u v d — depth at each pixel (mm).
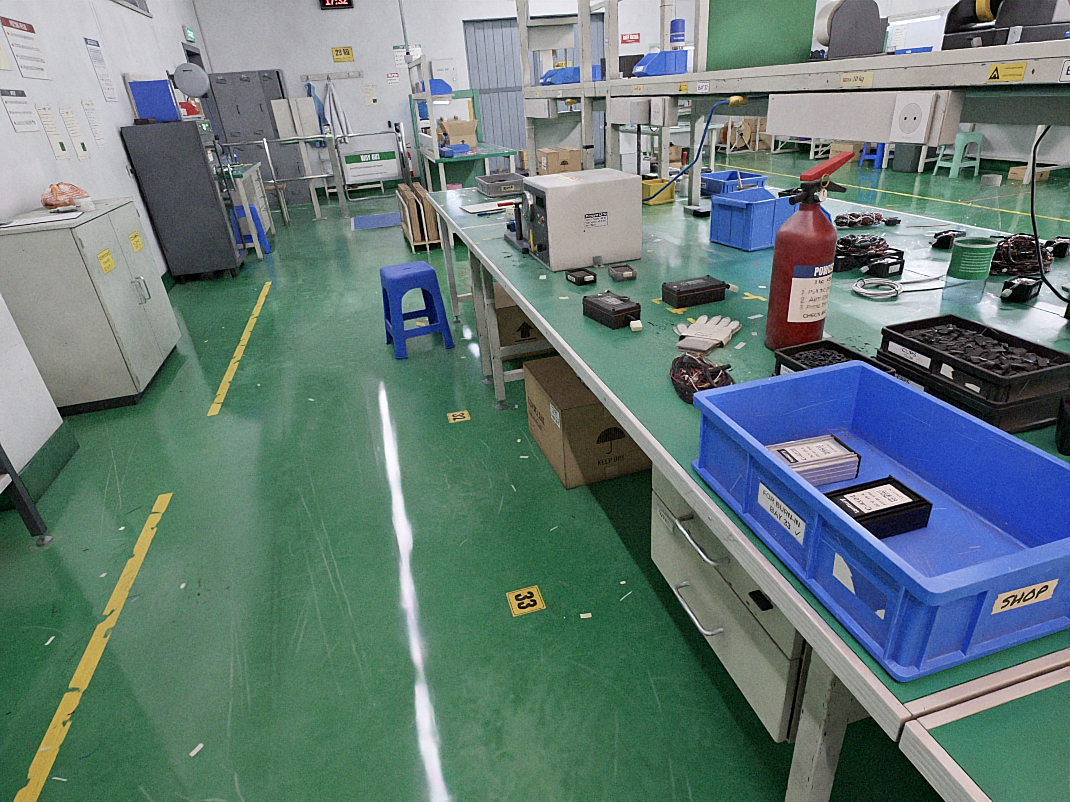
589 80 2622
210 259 5350
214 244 5309
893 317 1356
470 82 10045
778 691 842
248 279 5393
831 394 893
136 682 1616
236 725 1480
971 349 950
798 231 1120
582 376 1257
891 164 8456
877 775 1267
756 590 817
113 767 1408
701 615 1045
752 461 737
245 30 8742
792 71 1404
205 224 5226
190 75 6532
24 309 2870
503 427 2687
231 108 8698
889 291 1457
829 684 720
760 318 1409
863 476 832
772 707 867
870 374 870
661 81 1984
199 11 8518
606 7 2267
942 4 7658
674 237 2181
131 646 1728
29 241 2764
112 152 4620
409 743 1405
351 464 2507
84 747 1459
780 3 1717
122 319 3104
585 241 1874
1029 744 505
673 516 1086
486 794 1291
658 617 1678
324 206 8933
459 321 3962
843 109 1279
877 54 1586
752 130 10965
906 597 535
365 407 2965
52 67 3922
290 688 1562
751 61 1792
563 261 1882
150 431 2907
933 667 560
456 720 1448
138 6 6219
